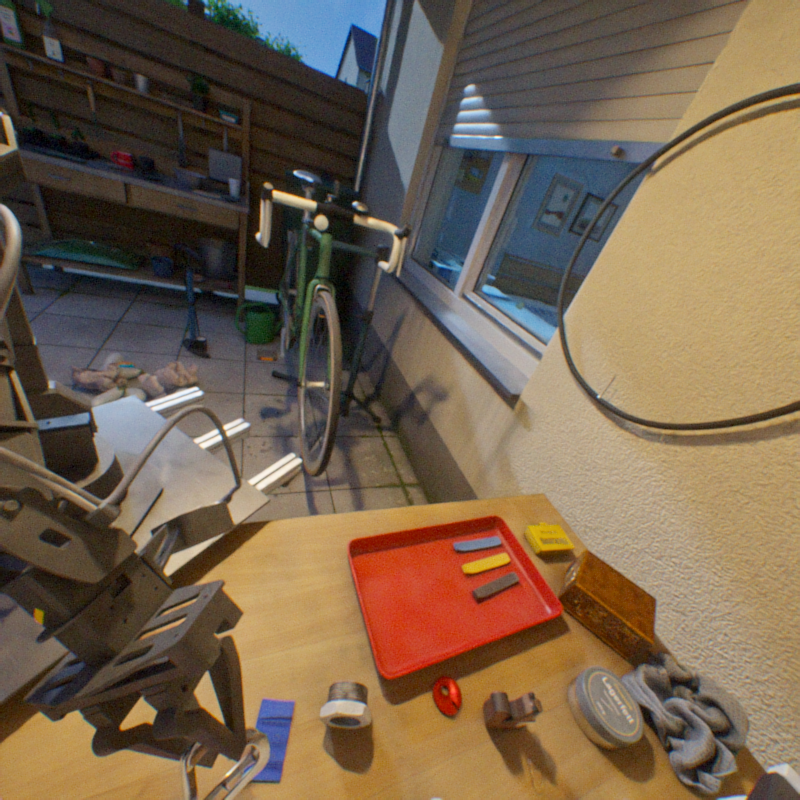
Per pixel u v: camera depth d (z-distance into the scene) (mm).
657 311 810
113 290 2643
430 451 1767
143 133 2375
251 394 2088
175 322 2519
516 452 1213
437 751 400
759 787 251
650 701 487
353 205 1043
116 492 213
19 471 189
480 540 662
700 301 734
